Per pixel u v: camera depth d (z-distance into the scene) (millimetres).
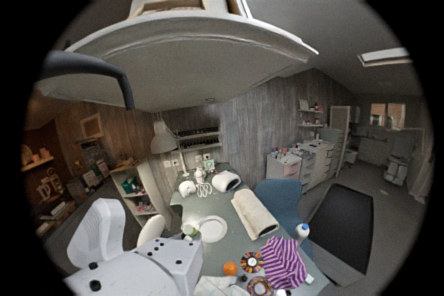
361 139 2248
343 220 681
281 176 1309
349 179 1677
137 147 1076
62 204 265
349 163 2308
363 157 2243
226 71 283
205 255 383
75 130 663
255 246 411
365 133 2079
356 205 748
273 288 204
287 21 336
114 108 844
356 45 281
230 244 437
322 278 184
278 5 234
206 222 590
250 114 1385
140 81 221
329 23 234
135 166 889
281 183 768
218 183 873
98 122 780
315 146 1464
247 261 341
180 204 746
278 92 1405
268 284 223
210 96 609
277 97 1425
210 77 319
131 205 1023
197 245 111
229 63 233
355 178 1634
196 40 126
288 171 1291
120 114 894
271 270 282
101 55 73
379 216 637
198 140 1290
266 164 1714
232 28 120
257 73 304
